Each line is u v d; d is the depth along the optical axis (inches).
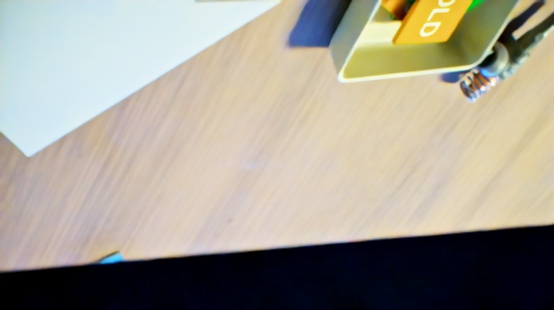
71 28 17.50
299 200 23.36
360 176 23.63
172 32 18.43
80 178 20.14
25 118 18.47
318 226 24.33
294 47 19.97
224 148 21.17
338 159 22.89
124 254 22.26
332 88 21.20
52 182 19.92
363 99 21.82
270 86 20.45
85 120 19.07
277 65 20.12
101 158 19.99
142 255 22.52
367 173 23.66
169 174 21.06
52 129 18.90
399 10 19.96
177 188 21.46
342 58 19.79
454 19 20.41
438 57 21.13
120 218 21.40
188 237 22.71
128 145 20.03
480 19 21.12
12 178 19.44
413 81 22.05
